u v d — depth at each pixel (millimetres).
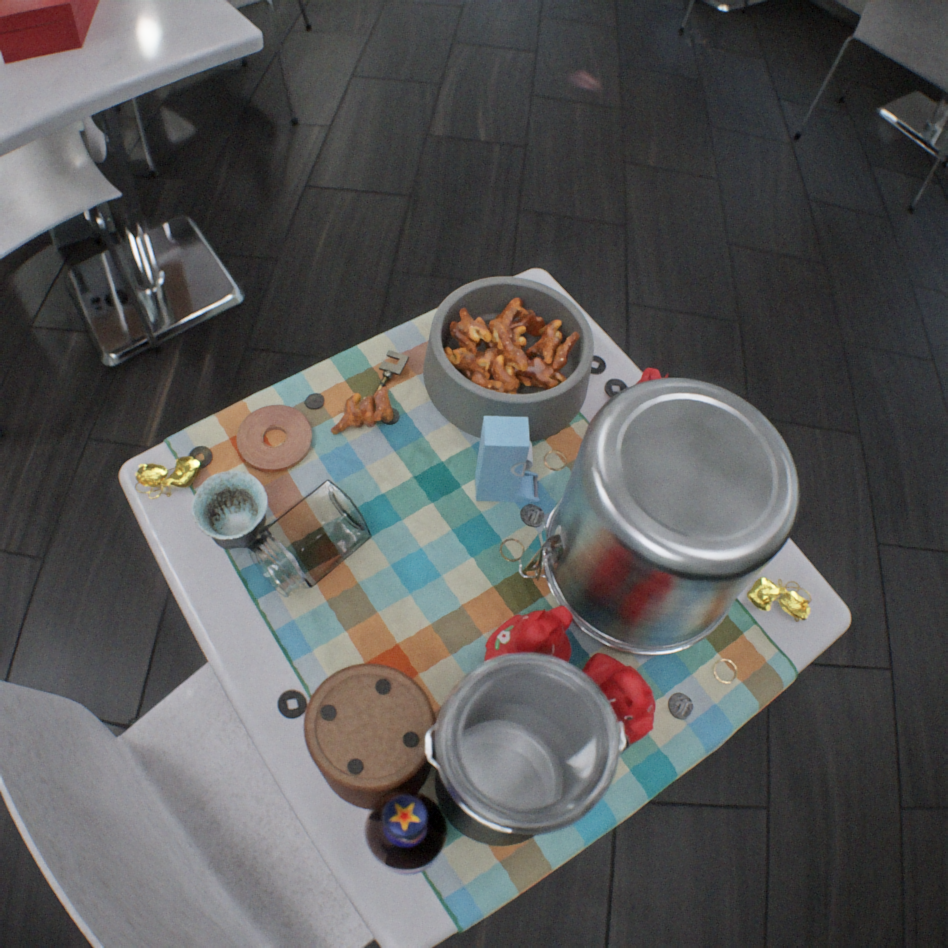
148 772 952
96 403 1747
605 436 646
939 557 1711
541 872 641
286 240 2053
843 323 2069
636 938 1264
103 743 850
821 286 2136
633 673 651
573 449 863
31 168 1514
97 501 1620
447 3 2813
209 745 973
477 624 754
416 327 931
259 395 867
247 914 874
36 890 1200
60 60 1221
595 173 2296
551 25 2773
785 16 3073
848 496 1777
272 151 2249
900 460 1845
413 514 808
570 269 2071
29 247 1996
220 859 906
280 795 948
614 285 2055
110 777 801
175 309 1870
